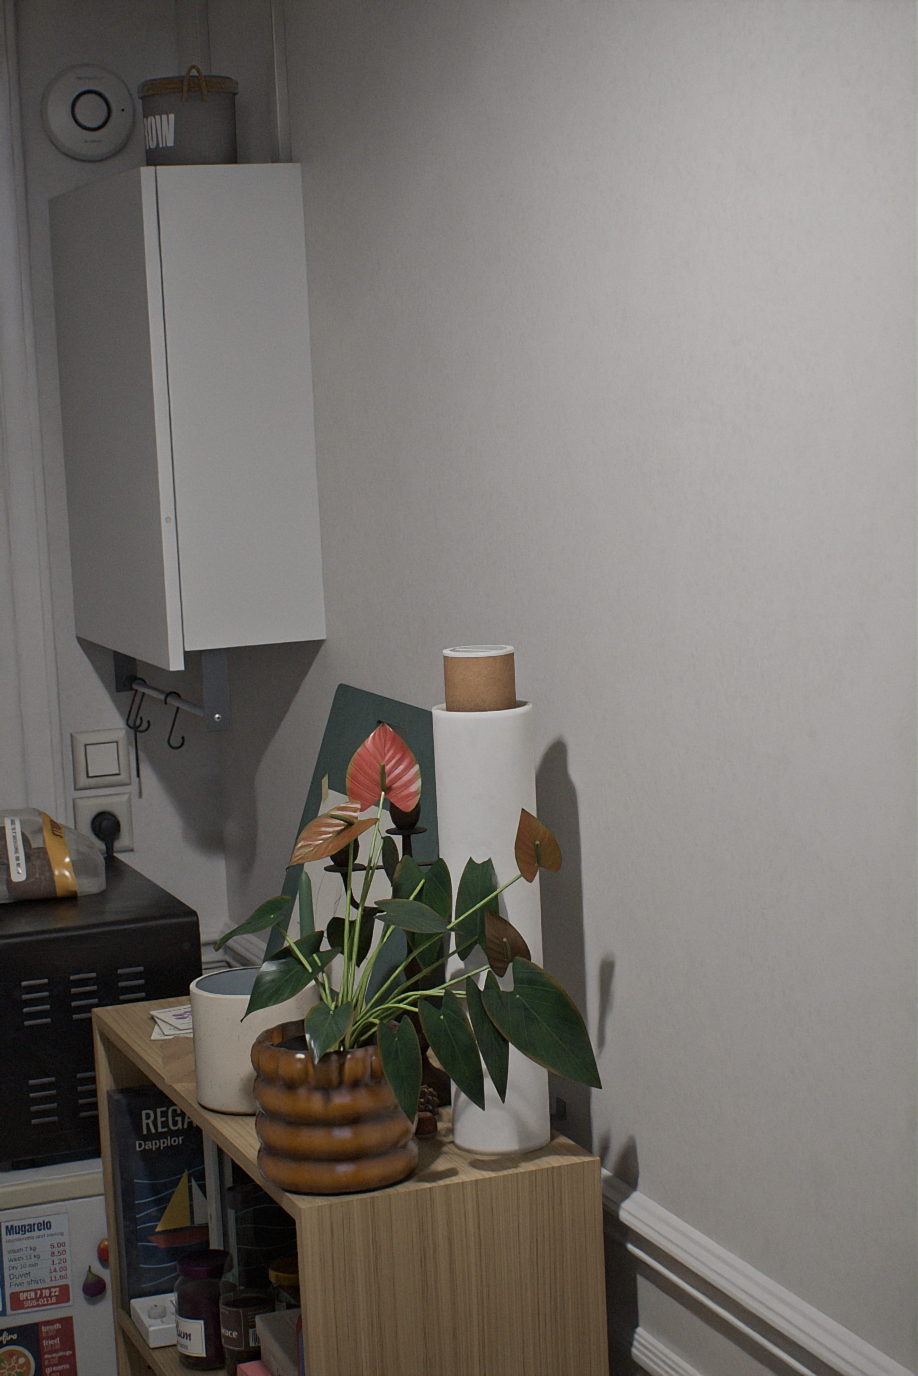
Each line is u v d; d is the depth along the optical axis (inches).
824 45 75.93
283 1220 122.68
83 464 136.79
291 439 124.30
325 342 122.02
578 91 92.57
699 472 86.26
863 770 77.70
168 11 141.21
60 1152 125.28
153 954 125.94
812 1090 82.59
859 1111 79.79
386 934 94.72
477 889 94.14
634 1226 94.72
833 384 77.30
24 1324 123.98
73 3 139.32
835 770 79.33
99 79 138.48
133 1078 121.11
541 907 102.89
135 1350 122.51
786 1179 84.85
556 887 101.24
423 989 117.13
